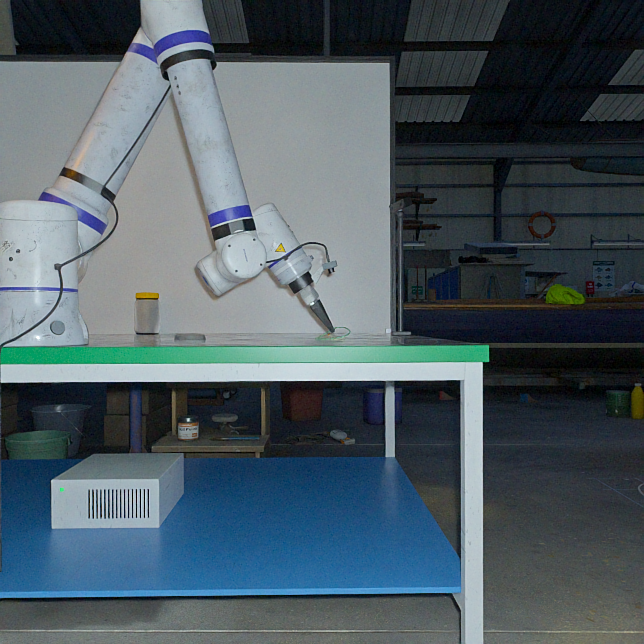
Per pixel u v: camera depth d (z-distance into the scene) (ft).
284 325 8.207
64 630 5.120
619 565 6.410
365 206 8.219
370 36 34.720
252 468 7.468
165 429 13.943
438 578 4.258
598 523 7.758
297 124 8.200
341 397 20.695
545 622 5.218
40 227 4.053
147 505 5.325
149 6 4.442
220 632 5.089
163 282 8.177
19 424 15.451
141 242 8.170
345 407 18.289
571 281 48.479
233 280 4.889
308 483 6.767
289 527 5.323
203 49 4.495
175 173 8.174
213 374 3.971
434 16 33.018
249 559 4.610
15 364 3.952
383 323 8.230
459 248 49.320
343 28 33.955
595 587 5.899
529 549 6.885
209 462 7.795
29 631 5.119
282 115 8.196
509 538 7.235
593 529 7.536
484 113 42.698
